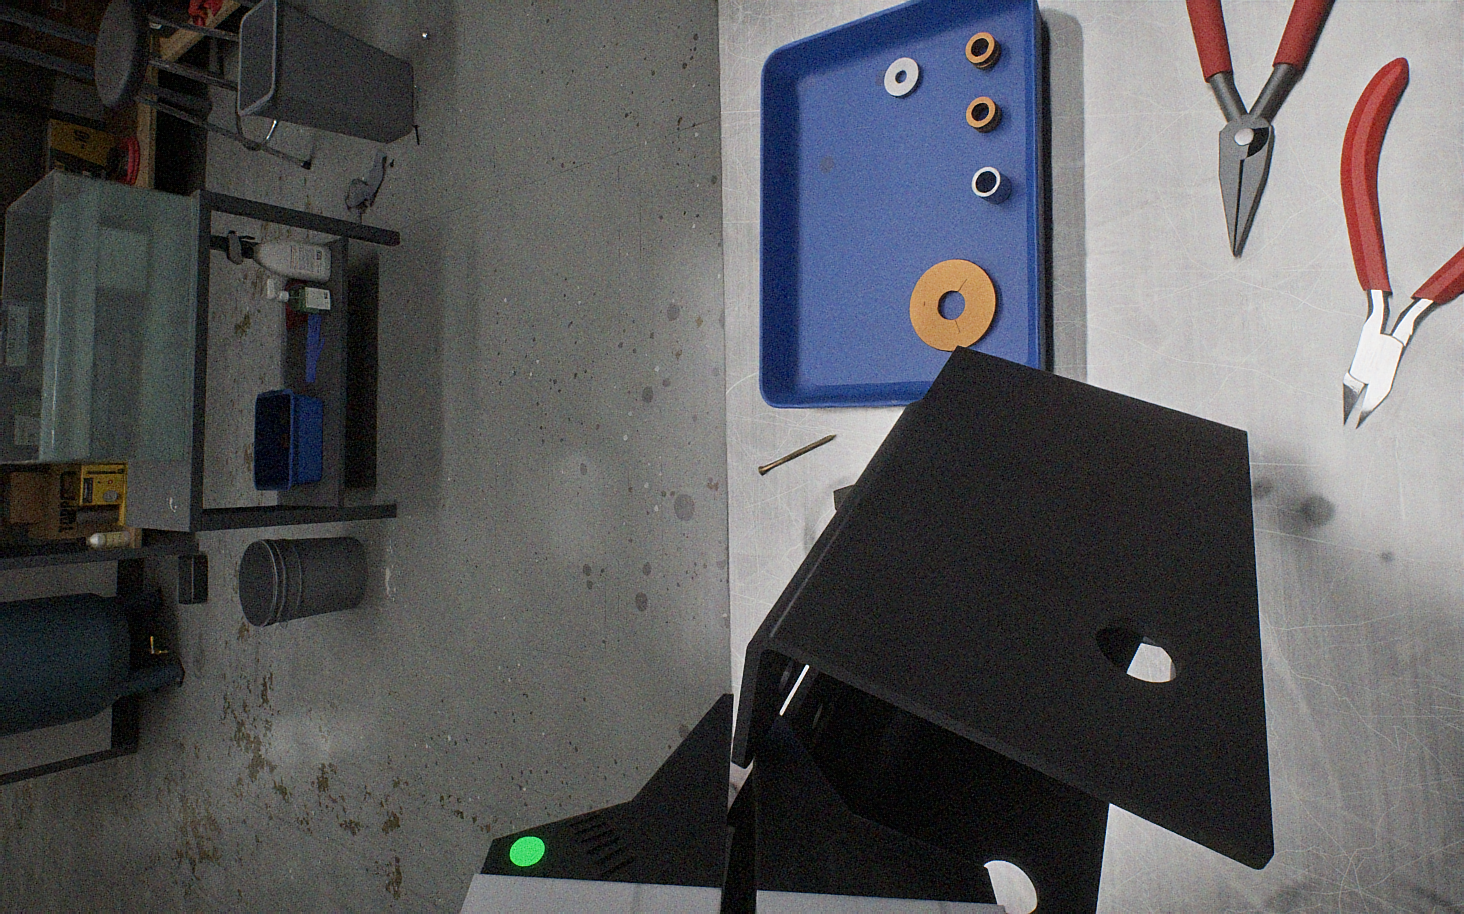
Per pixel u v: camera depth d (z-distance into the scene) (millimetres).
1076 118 421
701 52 1836
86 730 3613
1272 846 114
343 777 2628
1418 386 333
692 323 1813
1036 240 401
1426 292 325
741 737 153
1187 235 387
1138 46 405
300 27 2286
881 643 138
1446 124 332
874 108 491
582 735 1963
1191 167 388
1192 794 120
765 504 529
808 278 514
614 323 1965
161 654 3629
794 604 144
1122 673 138
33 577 3506
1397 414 337
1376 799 335
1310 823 348
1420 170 336
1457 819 320
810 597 146
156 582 3708
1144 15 404
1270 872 356
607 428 1962
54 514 3297
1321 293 355
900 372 472
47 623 3147
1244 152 366
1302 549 354
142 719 3731
